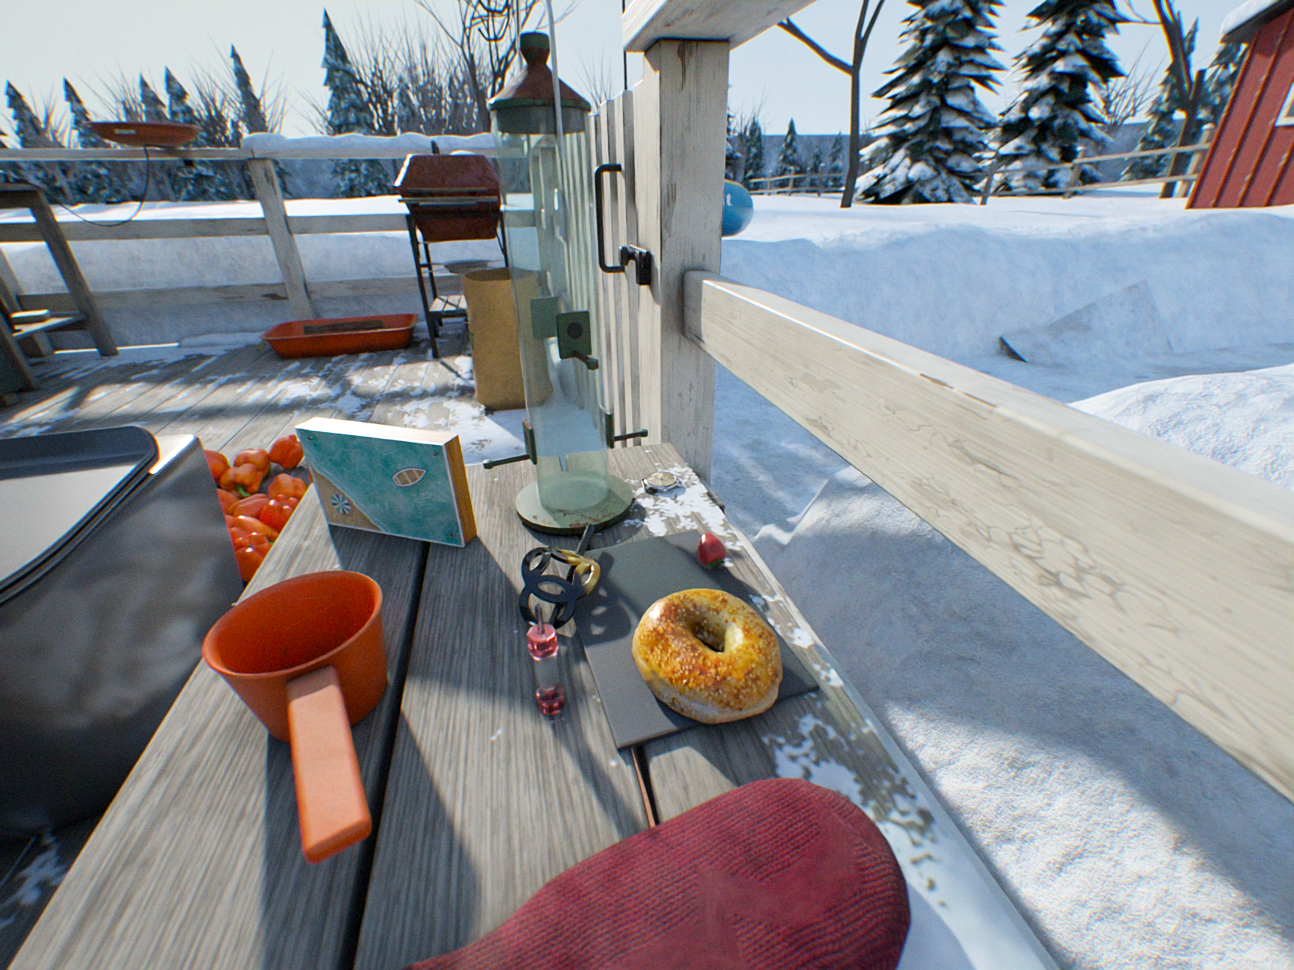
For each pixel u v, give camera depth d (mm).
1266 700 194
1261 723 197
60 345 2957
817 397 461
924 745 587
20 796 604
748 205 2699
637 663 351
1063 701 496
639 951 206
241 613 331
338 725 264
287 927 244
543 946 209
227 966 232
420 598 444
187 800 295
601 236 978
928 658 611
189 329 3067
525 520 522
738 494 1473
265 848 273
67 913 250
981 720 548
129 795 298
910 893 251
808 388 474
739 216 2662
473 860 266
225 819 286
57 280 2940
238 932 242
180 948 238
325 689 283
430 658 382
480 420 1997
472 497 580
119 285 2988
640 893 225
